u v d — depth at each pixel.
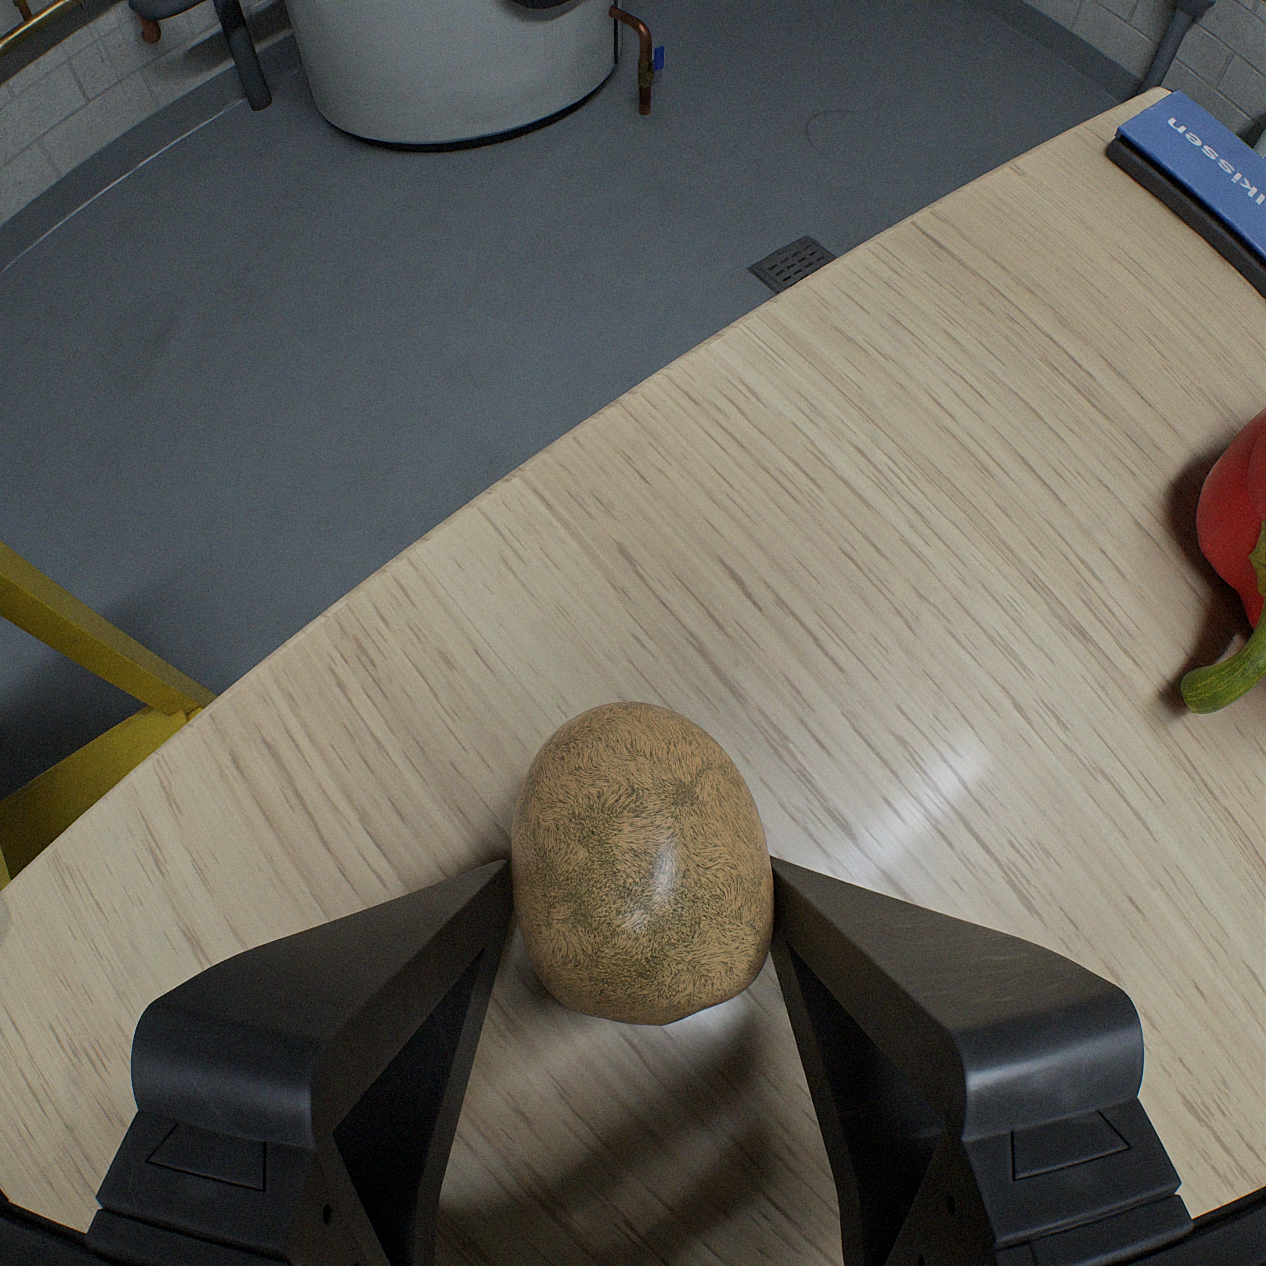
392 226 1.305
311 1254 0.056
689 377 0.190
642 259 1.274
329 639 0.169
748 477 0.181
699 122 1.397
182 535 1.116
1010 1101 0.061
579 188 1.331
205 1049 0.064
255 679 0.166
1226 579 0.163
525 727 0.164
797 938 0.116
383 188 1.340
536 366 1.203
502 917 0.134
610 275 1.262
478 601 0.172
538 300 1.245
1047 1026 0.065
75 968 0.145
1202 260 0.212
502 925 0.134
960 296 0.200
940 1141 0.066
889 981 0.081
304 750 0.162
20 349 1.251
